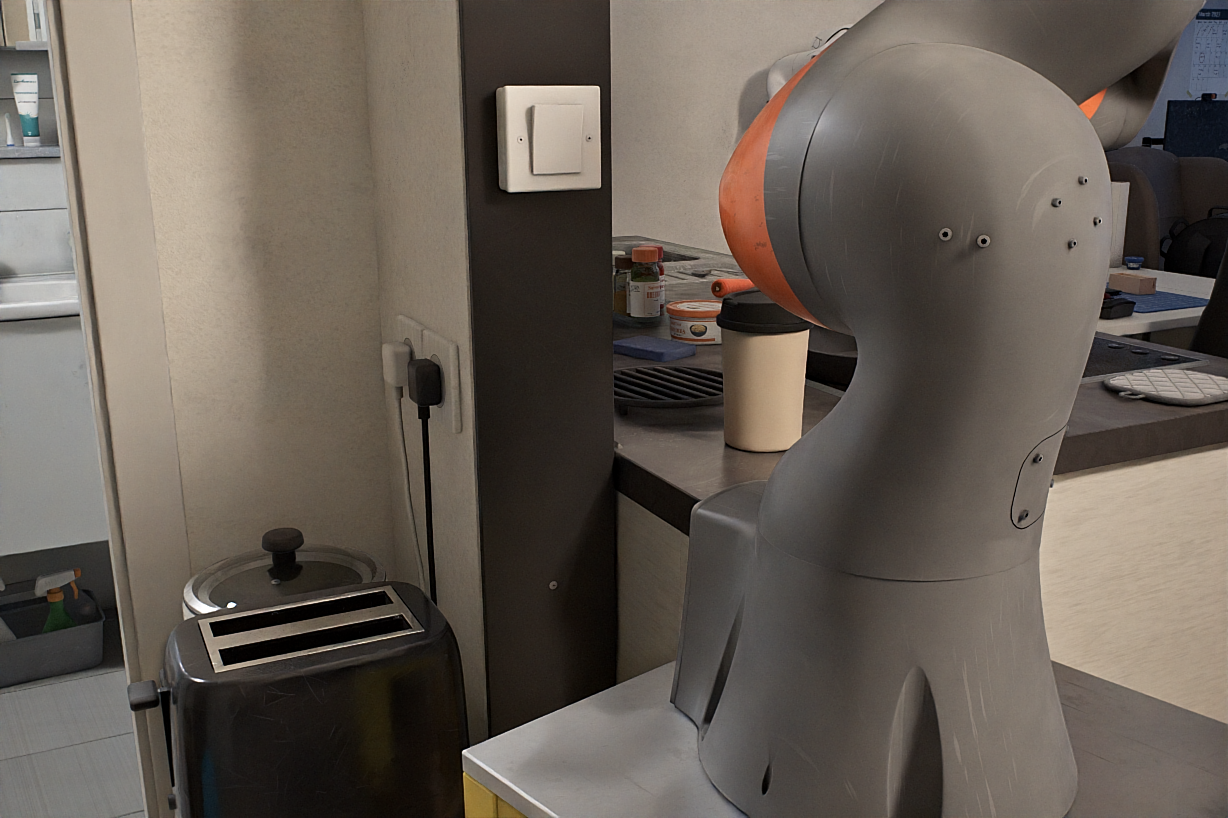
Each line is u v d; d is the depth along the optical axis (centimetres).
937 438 61.5
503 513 106.4
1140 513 125.2
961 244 57.7
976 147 57.2
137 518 121.1
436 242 107.3
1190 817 69.3
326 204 123.6
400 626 98.5
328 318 126.5
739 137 301.0
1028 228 57.3
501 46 96.6
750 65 297.7
